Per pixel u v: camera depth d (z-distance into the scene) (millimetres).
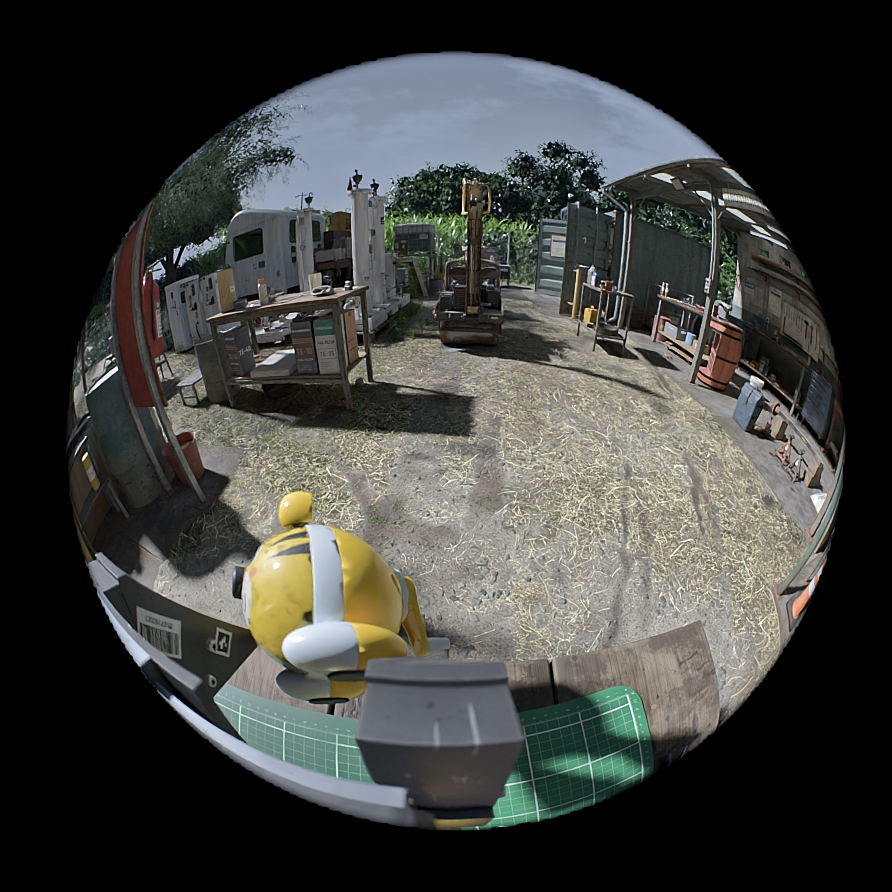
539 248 7478
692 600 964
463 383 2674
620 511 1450
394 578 152
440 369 2944
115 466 1044
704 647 201
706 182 1642
